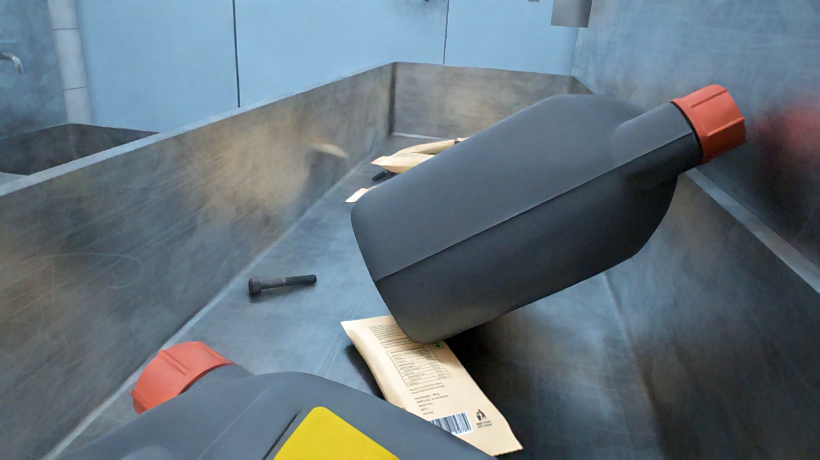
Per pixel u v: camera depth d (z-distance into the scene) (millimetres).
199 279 479
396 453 153
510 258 356
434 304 376
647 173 332
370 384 407
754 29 340
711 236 337
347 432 158
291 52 1674
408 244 372
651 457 352
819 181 252
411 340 421
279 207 642
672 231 410
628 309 502
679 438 344
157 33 1735
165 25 1719
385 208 382
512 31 1520
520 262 356
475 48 1557
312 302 516
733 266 301
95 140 1749
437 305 376
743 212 315
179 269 445
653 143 327
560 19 1206
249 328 467
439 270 368
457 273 366
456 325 382
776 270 256
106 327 363
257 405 163
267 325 474
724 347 299
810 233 254
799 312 233
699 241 355
